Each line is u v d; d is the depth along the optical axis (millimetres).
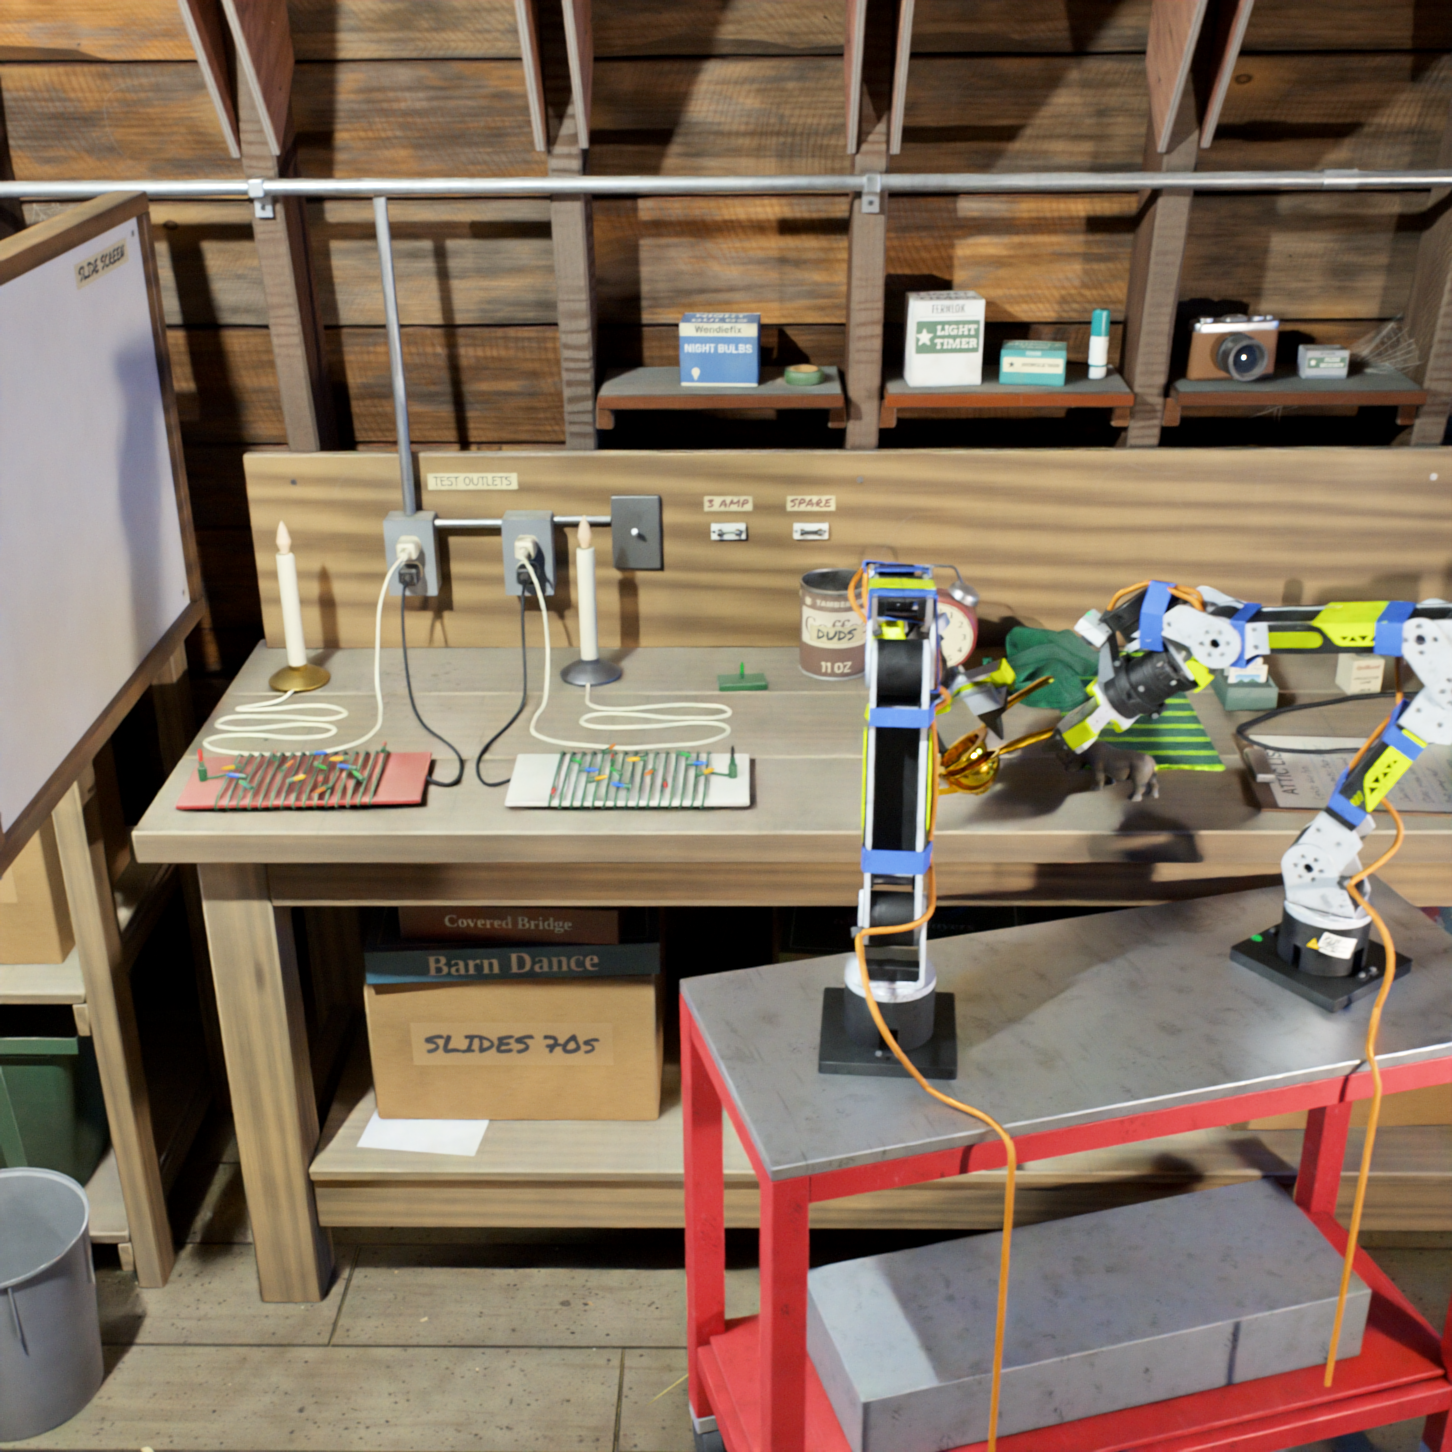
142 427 2428
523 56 2245
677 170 2550
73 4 2437
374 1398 2419
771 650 2725
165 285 2659
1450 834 2179
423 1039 2532
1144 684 2003
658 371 2683
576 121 2382
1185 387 2564
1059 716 2495
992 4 2418
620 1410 2397
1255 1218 2244
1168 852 2196
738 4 2423
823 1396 2120
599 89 2488
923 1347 2050
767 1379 1851
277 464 2630
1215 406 2553
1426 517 2632
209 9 2273
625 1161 2504
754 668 2662
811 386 2591
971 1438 2047
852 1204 2516
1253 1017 1951
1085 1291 2130
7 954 2463
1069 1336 2064
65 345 2157
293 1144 2466
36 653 2068
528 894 2295
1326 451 2594
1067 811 2236
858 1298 2123
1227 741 2416
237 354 2718
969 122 2505
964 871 2269
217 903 2309
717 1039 1924
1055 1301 2115
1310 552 2657
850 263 2531
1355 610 1881
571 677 2613
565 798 2247
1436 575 2669
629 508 2636
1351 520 2636
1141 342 2543
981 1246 2203
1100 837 2189
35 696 2065
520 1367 2467
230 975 2354
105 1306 2584
